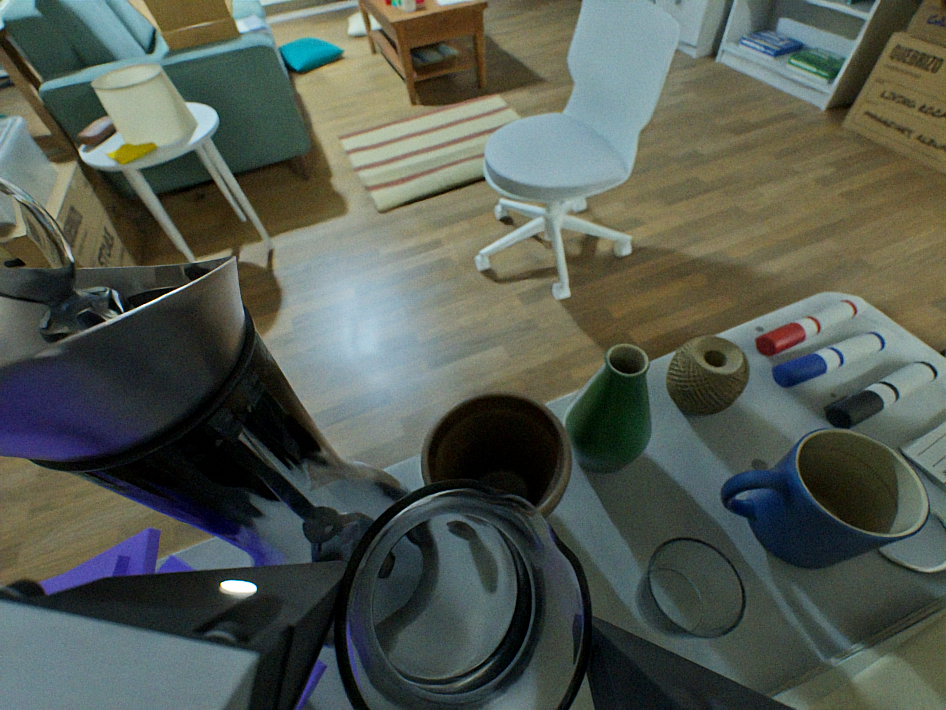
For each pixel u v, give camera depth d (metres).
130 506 1.230
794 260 1.626
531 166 1.360
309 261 1.831
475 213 1.950
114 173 1.853
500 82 2.777
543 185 1.299
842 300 0.503
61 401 0.085
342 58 3.239
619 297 1.578
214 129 1.527
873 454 0.327
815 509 0.299
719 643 0.333
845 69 2.124
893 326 0.499
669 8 2.811
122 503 1.237
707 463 0.418
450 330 1.541
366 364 1.476
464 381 1.405
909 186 1.841
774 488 0.319
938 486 0.390
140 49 2.031
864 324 0.503
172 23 1.730
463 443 0.383
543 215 1.620
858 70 2.162
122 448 0.114
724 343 0.418
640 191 1.959
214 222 2.057
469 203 2.000
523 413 0.371
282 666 0.068
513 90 2.691
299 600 0.078
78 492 1.268
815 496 0.385
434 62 2.683
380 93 2.809
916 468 0.401
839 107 2.279
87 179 1.717
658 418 0.450
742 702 0.077
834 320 0.486
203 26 1.783
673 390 0.439
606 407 0.344
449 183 2.057
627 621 0.346
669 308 1.529
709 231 1.760
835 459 0.352
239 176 2.300
